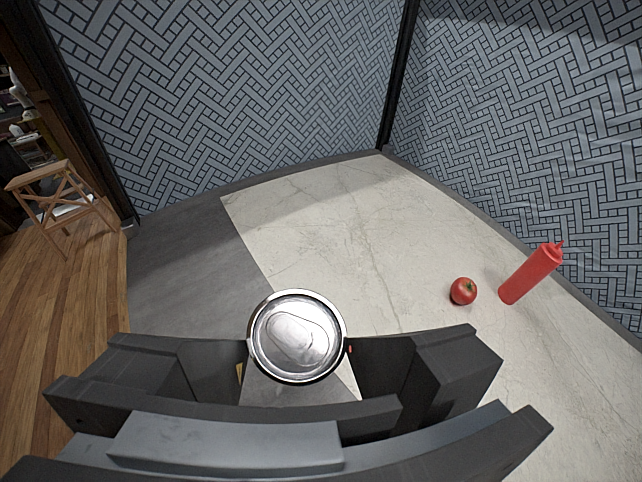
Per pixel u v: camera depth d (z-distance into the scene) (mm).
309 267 414
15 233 1067
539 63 331
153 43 257
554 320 351
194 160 483
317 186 620
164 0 220
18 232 1082
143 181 415
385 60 615
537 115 393
